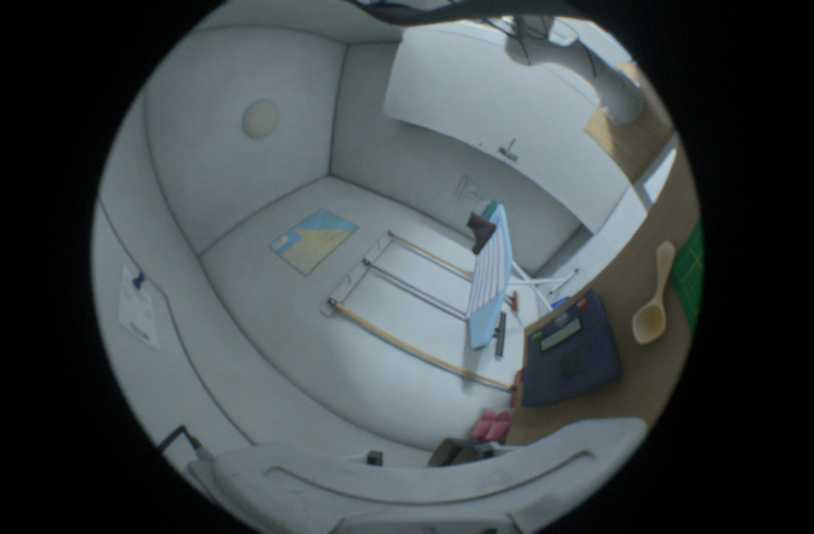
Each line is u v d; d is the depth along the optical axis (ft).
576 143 1.769
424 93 2.693
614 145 0.420
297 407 1.107
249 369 1.054
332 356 2.336
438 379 2.429
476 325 2.097
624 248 0.371
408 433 1.721
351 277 3.351
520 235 4.487
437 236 5.021
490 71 1.781
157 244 0.520
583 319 0.486
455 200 4.606
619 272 0.385
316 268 3.340
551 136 2.047
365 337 2.693
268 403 0.759
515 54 0.469
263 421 0.492
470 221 3.326
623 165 0.373
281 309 2.571
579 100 1.101
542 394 0.464
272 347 2.097
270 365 1.833
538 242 4.277
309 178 5.340
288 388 1.493
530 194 3.648
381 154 4.905
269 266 3.036
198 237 2.308
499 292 1.942
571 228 3.411
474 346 1.823
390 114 3.305
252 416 0.455
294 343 2.277
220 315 1.565
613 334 0.298
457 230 5.470
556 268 3.872
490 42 1.277
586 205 2.340
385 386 2.211
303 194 4.970
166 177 0.937
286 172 4.263
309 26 1.069
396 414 1.923
